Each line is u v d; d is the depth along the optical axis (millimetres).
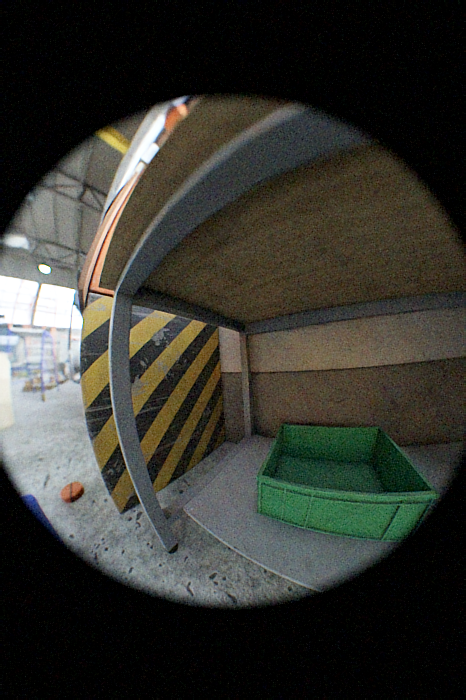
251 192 97
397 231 93
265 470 270
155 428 476
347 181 62
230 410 873
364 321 455
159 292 301
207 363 810
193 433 644
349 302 400
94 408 300
